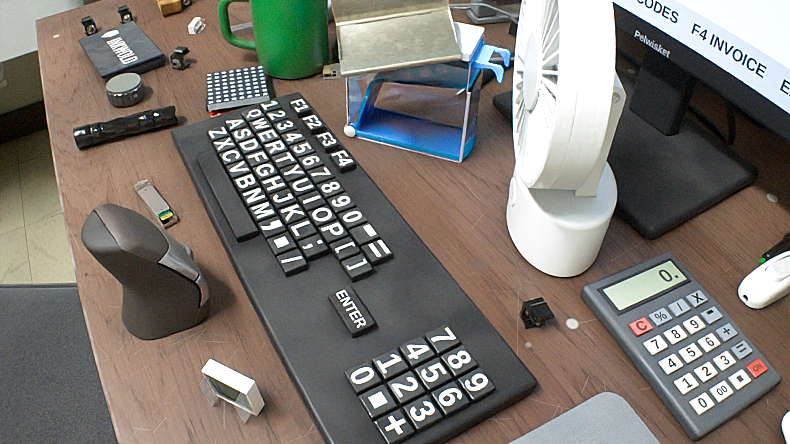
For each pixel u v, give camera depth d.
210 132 0.526
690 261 0.451
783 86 0.386
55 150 0.538
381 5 0.480
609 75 0.306
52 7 1.067
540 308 0.393
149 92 0.610
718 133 0.574
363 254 0.431
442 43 0.464
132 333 0.391
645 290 0.413
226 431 0.345
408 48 0.465
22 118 1.721
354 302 0.394
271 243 0.431
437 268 0.425
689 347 0.376
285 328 0.385
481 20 0.726
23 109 1.706
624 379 0.375
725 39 0.418
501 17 0.731
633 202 0.479
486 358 0.371
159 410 0.353
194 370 0.375
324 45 0.622
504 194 0.503
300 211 0.455
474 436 0.347
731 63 0.421
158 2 0.733
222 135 0.523
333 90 0.613
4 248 1.412
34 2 1.040
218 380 0.348
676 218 0.469
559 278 0.438
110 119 0.574
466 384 0.351
